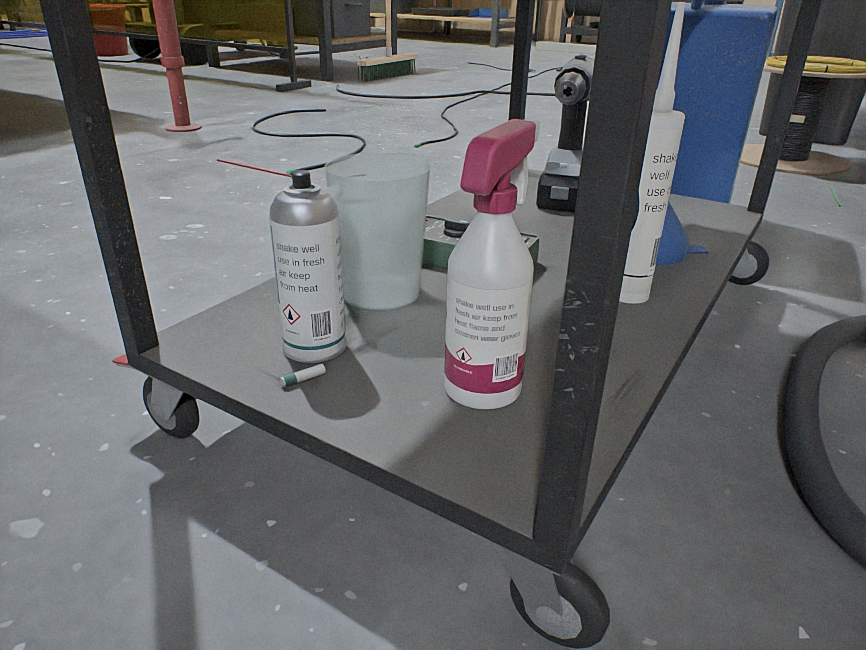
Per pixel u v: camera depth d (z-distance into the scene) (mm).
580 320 352
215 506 636
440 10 5024
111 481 665
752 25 1067
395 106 2571
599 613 470
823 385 846
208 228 1321
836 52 1990
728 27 1083
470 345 539
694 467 699
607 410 573
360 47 3269
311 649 504
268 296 762
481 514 460
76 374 838
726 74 1114
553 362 643
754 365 887
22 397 792
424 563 579
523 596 493
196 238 1270
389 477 500
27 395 795
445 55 4225
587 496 478
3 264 1144
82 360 869
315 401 577
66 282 1083
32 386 813
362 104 2597
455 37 5455
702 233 977
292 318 612
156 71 3333
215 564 574
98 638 509
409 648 506
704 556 592
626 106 295
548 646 509
